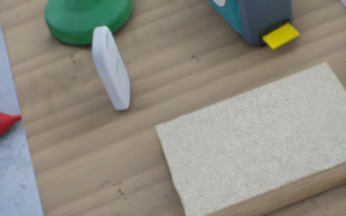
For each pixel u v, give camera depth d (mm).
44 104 418
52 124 406
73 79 426
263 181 325
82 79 424
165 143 353
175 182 336
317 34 404
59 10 445
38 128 407
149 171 369
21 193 1459
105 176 373
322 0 421
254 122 349
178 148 349
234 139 345
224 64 406
